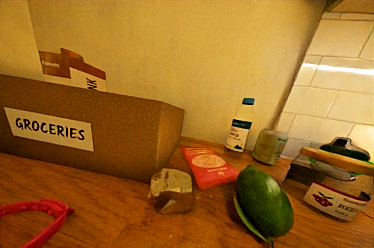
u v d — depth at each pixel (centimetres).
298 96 29.9
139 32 34.4
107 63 39.1
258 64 30.5
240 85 32.7
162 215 9.1
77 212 8.2
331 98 28.6
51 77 17.4
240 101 33.8
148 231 7.7
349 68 26.4
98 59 39.4
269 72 30.5
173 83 36.4
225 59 31.7
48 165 12.6
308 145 32.5
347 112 28.7
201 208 10.4
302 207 13.0
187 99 36.9
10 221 7.0
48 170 11.9
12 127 12.0
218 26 30.0
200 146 30.8
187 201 9.1
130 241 7.0
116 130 10.8
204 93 35.3
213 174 15.5
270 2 26.7
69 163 12.7
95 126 11.0
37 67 44.3
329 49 26.2
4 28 35.9
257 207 8.3
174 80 36.1
